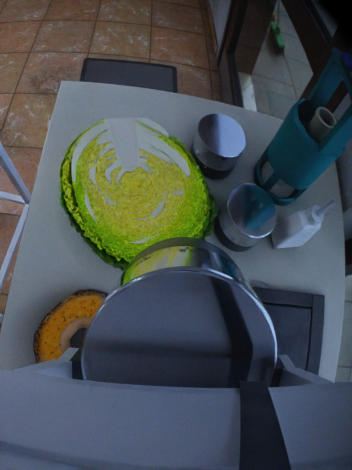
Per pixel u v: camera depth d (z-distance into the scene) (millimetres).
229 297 95
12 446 69
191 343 103
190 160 371
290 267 395
